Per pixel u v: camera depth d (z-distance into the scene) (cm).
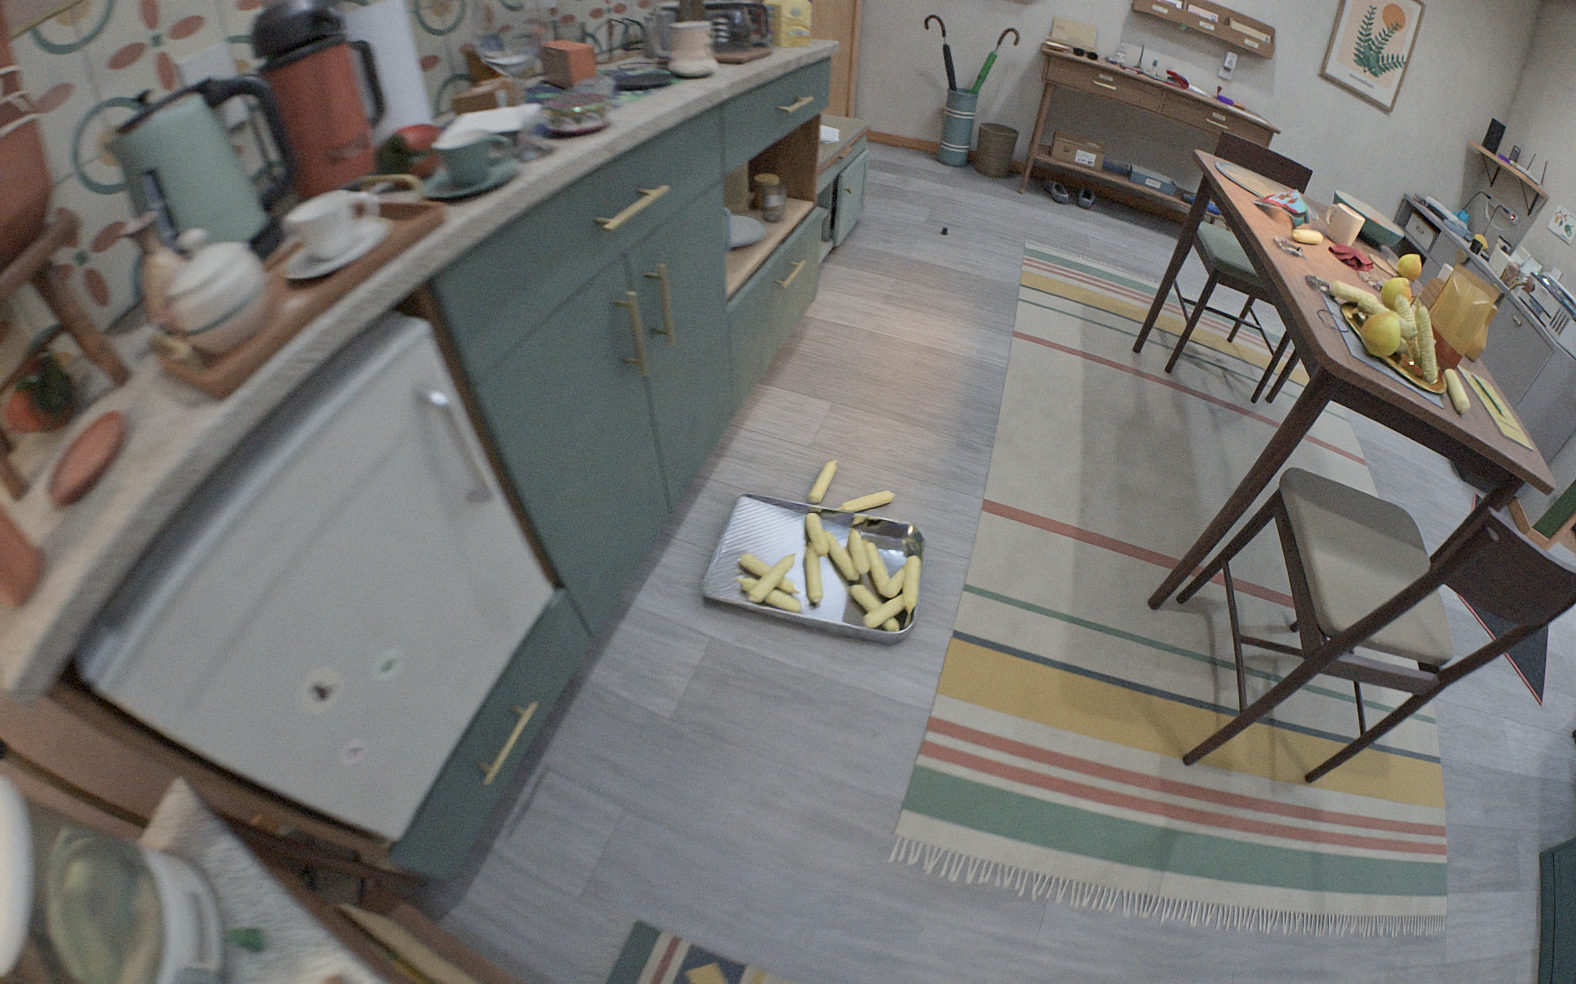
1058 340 190.7
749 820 94.8
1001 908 83.9
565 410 79.1
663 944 79.3
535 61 97.0
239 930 28.8
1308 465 157.0
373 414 47.0
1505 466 56.0
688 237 96.0
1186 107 212.6
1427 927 61.6
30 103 16.1
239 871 34.3
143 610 27.6
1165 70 229.8
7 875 10.6
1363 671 67.4
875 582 126.2
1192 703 107.2
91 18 22.1
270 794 45.3
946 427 160.1
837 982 76.4
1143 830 90.6
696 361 115.3
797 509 136.0
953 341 186.9
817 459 150.8
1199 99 205.4
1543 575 36.2
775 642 118.0
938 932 81.7
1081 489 146.4
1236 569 130.0
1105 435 160.4
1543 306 108.0
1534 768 76.9
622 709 107.3
